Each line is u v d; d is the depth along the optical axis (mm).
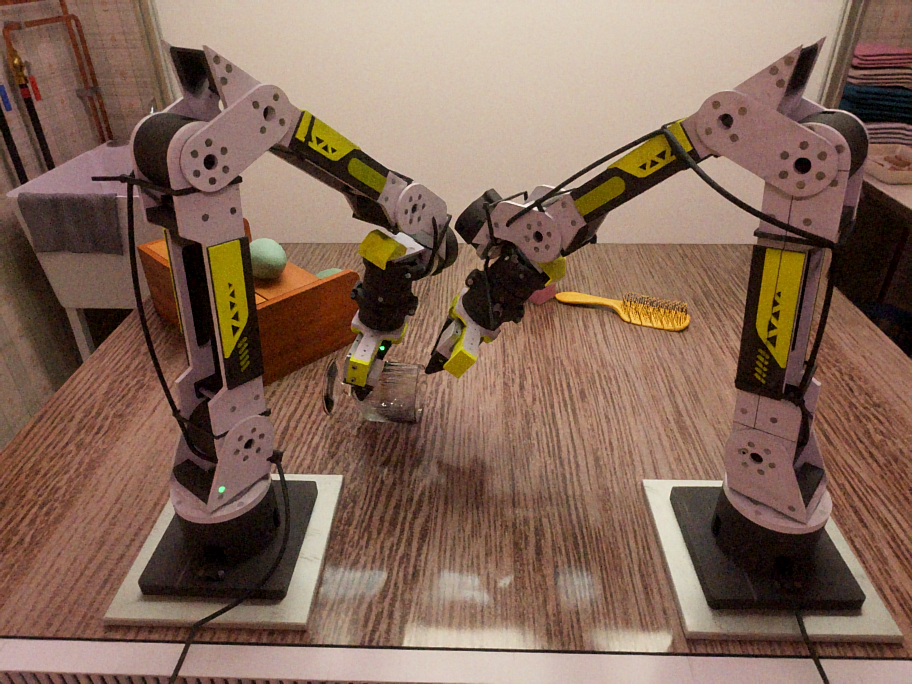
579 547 663
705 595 597
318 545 656
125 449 802
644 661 560
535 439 809
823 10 1093
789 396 521
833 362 948
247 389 574
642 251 1297
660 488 718
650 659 561
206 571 607
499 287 694
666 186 1265
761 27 1110
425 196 680
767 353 521
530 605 605
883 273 2373
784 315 498
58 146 1963
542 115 1201
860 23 1075
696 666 555
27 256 1834
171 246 529
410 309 740
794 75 470
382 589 623
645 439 806
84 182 1932
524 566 644
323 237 1347
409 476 755
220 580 601
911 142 1749
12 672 561
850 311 1078
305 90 1192
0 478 760
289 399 887
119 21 2026
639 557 651
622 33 1123
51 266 1719
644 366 945
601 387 902
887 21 1937
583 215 585
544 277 685
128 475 762
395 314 730
